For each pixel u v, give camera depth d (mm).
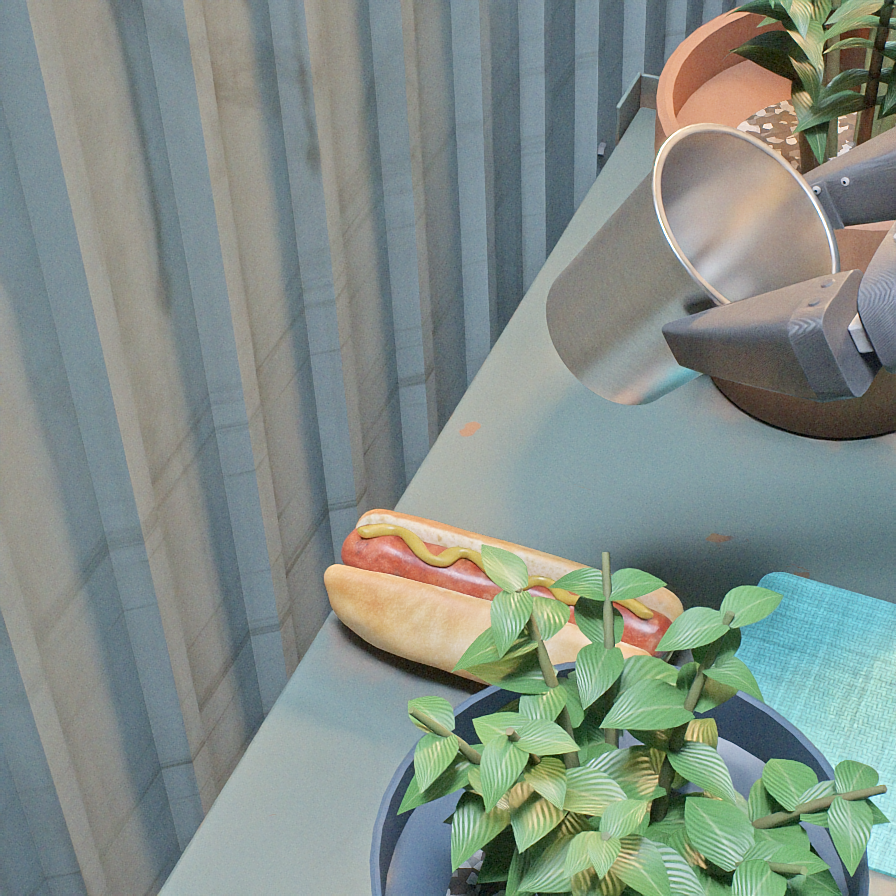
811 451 944
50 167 697
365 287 1025
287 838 803
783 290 627
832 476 932
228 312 855
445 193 1098
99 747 877
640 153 1110
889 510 915
